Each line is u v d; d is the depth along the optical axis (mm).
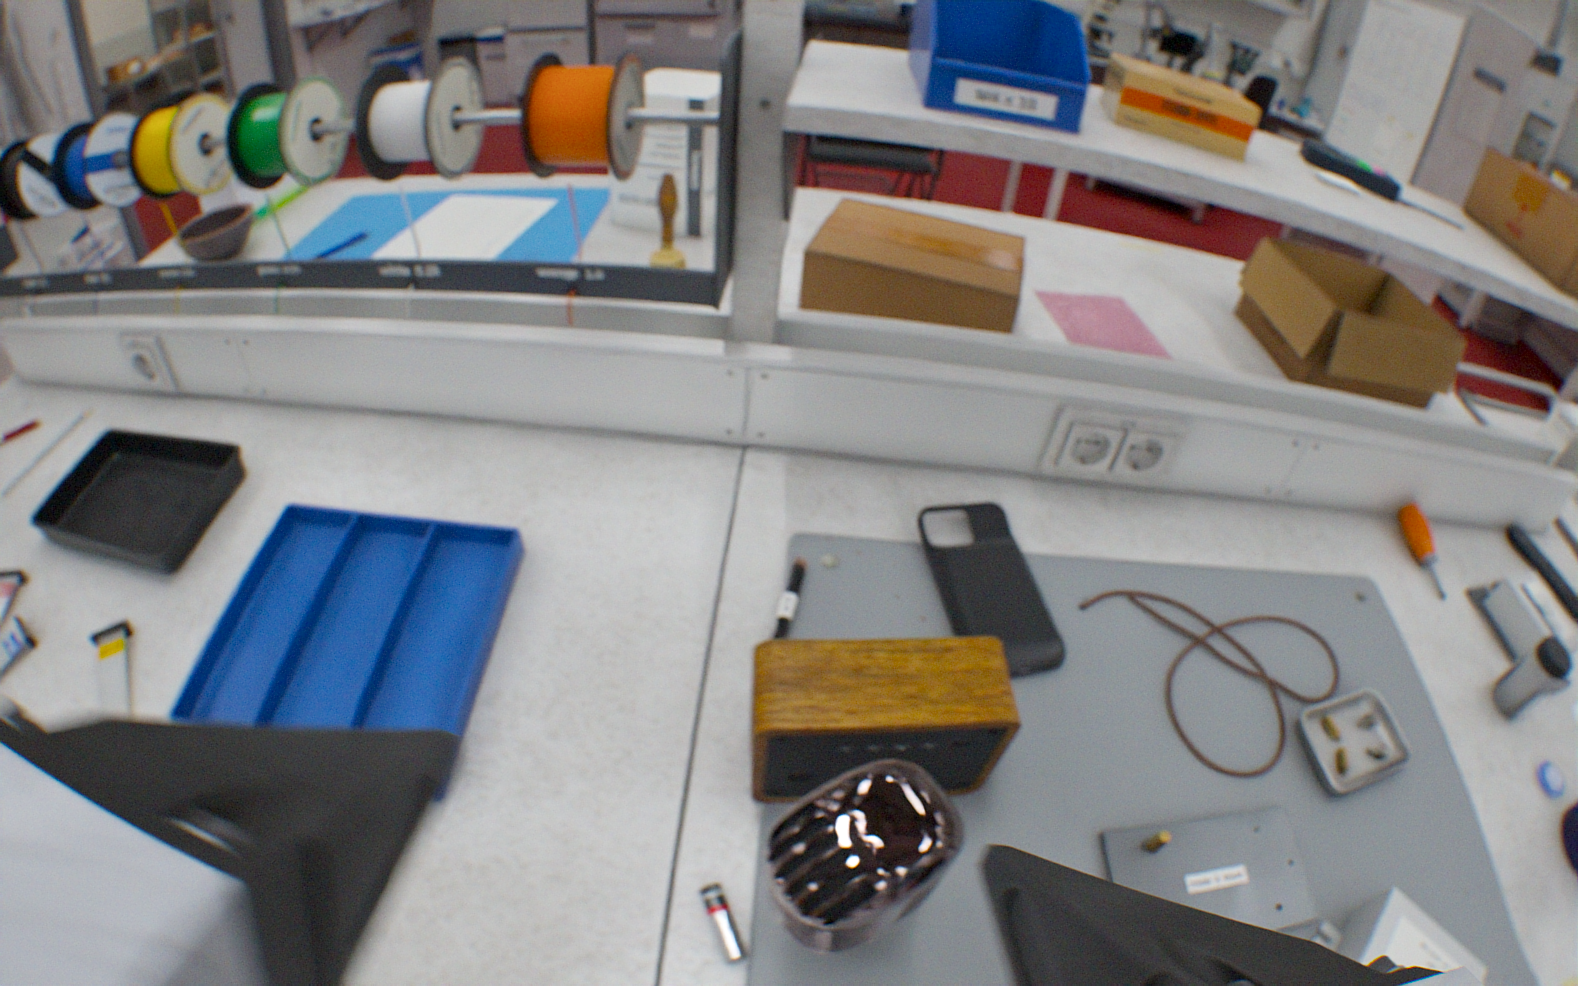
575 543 593
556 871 394
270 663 460
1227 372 704
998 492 683
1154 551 641
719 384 651
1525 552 669
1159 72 472
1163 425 640
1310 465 670
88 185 473
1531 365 3497
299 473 617
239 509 573
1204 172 421
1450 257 422
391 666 479
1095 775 470
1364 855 410
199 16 4241
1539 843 394
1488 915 355
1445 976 52
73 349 639
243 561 530
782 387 650
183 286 550
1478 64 1856
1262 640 566
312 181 524
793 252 1019
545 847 404
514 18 4008
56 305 672
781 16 462
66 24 1674
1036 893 93
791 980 358
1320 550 659
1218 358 930
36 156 474
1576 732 477
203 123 497
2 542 483
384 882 73
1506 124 1981
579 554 584
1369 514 712
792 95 426
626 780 446
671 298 561
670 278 549
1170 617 581
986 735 398
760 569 591
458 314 691
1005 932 97
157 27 3786
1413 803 439
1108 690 524
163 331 625
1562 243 442
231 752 60
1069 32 437
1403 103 2259
